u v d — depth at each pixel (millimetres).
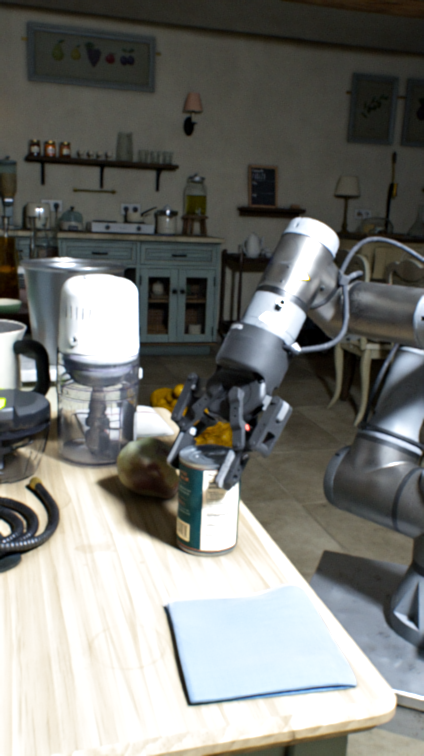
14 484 927
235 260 5541
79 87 5377
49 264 1606
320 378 5057
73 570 720
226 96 5694
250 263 5466
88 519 836
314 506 2870
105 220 5645
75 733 503
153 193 5702
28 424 908
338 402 4444
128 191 5645
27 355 1586
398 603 920
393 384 980
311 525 2695
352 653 608
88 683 555
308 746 573
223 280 5877
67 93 5363
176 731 509
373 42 5760
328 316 836
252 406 746
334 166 6075
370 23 5190
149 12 5171
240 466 732
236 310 6117
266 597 662
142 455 880
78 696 540
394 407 969
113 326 952
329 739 577
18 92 5270
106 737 501
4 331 1136
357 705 547
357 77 5938
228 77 5666
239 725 520
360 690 562
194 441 795
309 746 573
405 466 938
